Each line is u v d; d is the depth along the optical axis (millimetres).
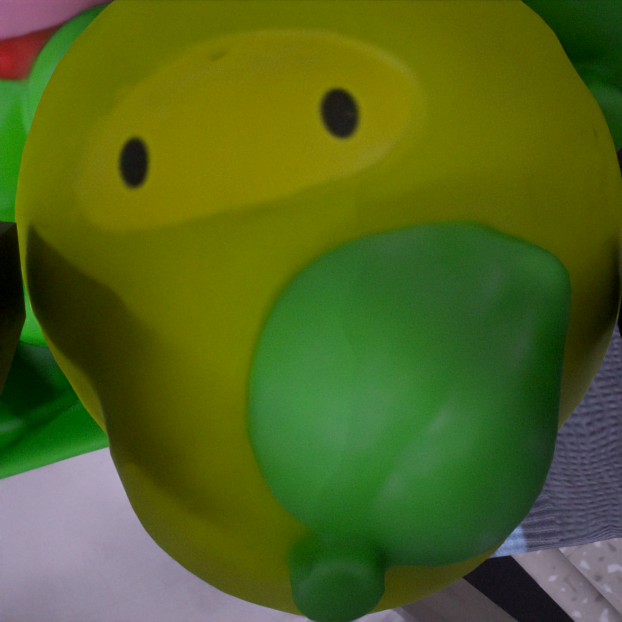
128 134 136
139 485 132
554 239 136
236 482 125
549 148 137
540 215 135
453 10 138
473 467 120
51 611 432
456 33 137
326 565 123
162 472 128
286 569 129
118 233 134
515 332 126
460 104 134
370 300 121
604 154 144
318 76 133
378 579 124
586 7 166
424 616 437
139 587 429
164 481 128
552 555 374
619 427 354
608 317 145
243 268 126
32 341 189
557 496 360
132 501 136
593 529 362
